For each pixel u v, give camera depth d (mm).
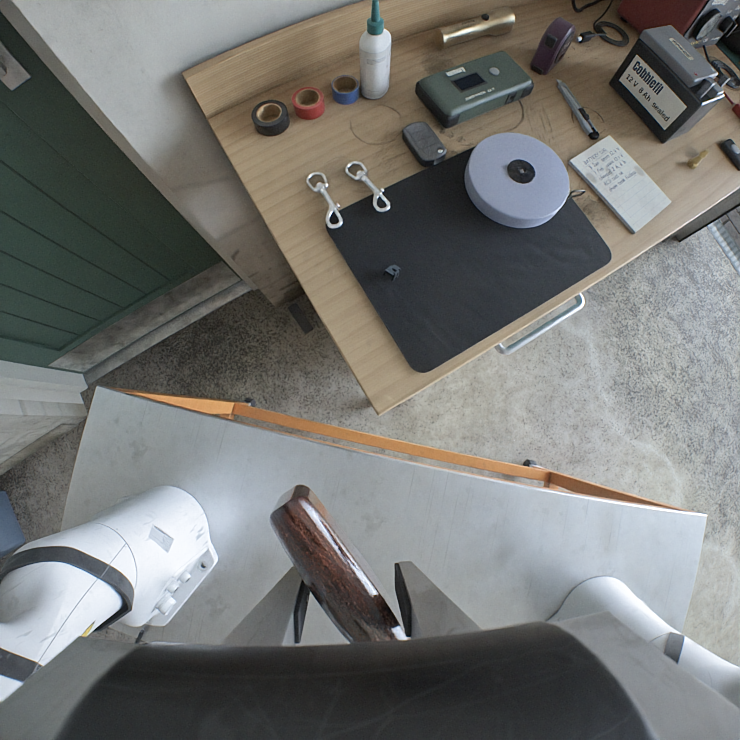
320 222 420
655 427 1173
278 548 454
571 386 1196
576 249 416
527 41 492
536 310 404
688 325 1249
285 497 125
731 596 1048
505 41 490
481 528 463
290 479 471
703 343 1237
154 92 397
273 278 1032
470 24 456
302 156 438
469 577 450
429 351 388
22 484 1090
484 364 1205
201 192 597
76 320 921
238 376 1183
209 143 517
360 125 449
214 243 891
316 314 1228
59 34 271
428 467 478
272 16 388
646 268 1290
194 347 1199
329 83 463
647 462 1149
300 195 427
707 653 257
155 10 310
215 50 392
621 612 372
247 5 359
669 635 301
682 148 460
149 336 1198
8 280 662
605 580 440
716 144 467
